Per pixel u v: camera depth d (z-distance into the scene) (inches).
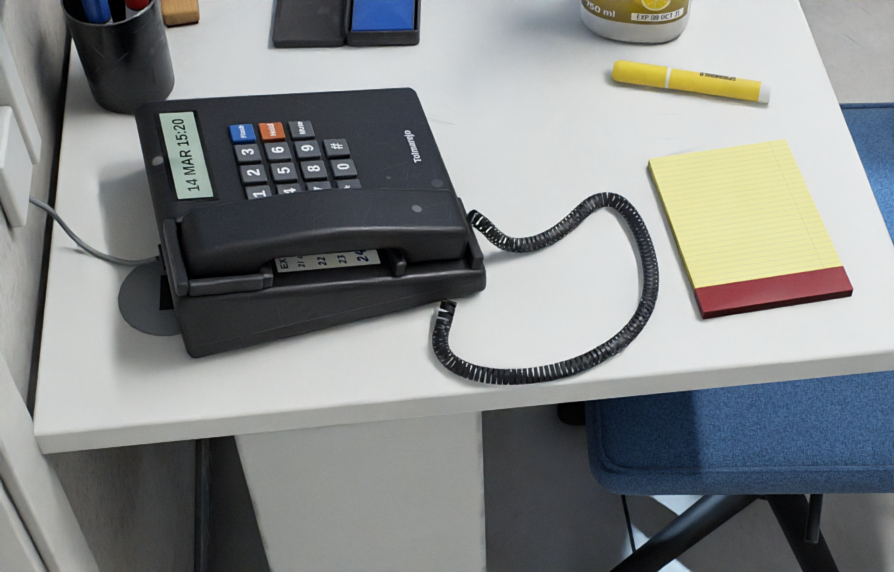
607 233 41.55
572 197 42.48
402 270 38.65
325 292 38.27
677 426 50.39
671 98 44.95
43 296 42.33
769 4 47.58
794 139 43.65
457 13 47.84
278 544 46.36
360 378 38.63
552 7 47.86
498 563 67.79
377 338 39.46
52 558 39.07
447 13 47.86
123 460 51.63
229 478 71.25
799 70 45.54
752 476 49.64
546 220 41.95
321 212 37.73
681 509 69.26
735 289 39.67
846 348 38.69
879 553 67.42
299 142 41.45
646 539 68.31
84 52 43.55
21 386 38.95
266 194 39.84
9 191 38.15
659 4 45.10
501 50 46.62
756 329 39.20
